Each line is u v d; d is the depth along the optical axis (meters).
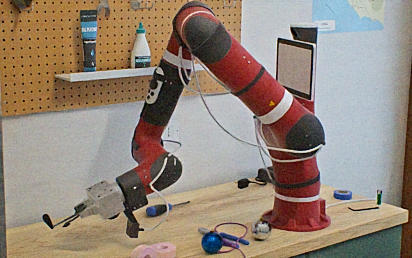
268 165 2.829
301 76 2.141
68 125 2.273
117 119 2.377
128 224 2.040
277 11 2.721
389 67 3.169
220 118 2.642
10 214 2.207
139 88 2.382
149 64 2.311
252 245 2.081
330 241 2.201
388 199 3.323
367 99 3.118
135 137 2.115
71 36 2.204
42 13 2.136
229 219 2.295
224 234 2.127
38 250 2.027
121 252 2.017
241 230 2.199
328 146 3.020
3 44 2.081
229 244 2.064
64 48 2.196
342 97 3.020
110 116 2.359
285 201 2.227
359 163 3.158
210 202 2.461
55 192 2.286
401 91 3.247
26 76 2.138
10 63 2.102
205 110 2.593
